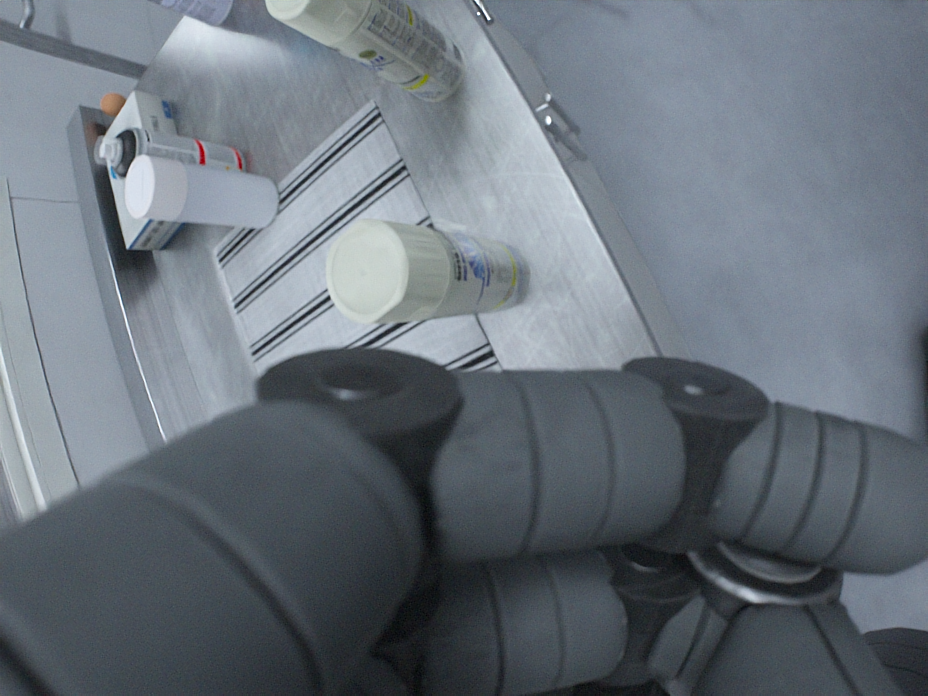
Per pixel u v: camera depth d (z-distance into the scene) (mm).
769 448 68
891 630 135
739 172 1131
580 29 1259
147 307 700
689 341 1234
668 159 1205
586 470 64
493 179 467
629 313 424
